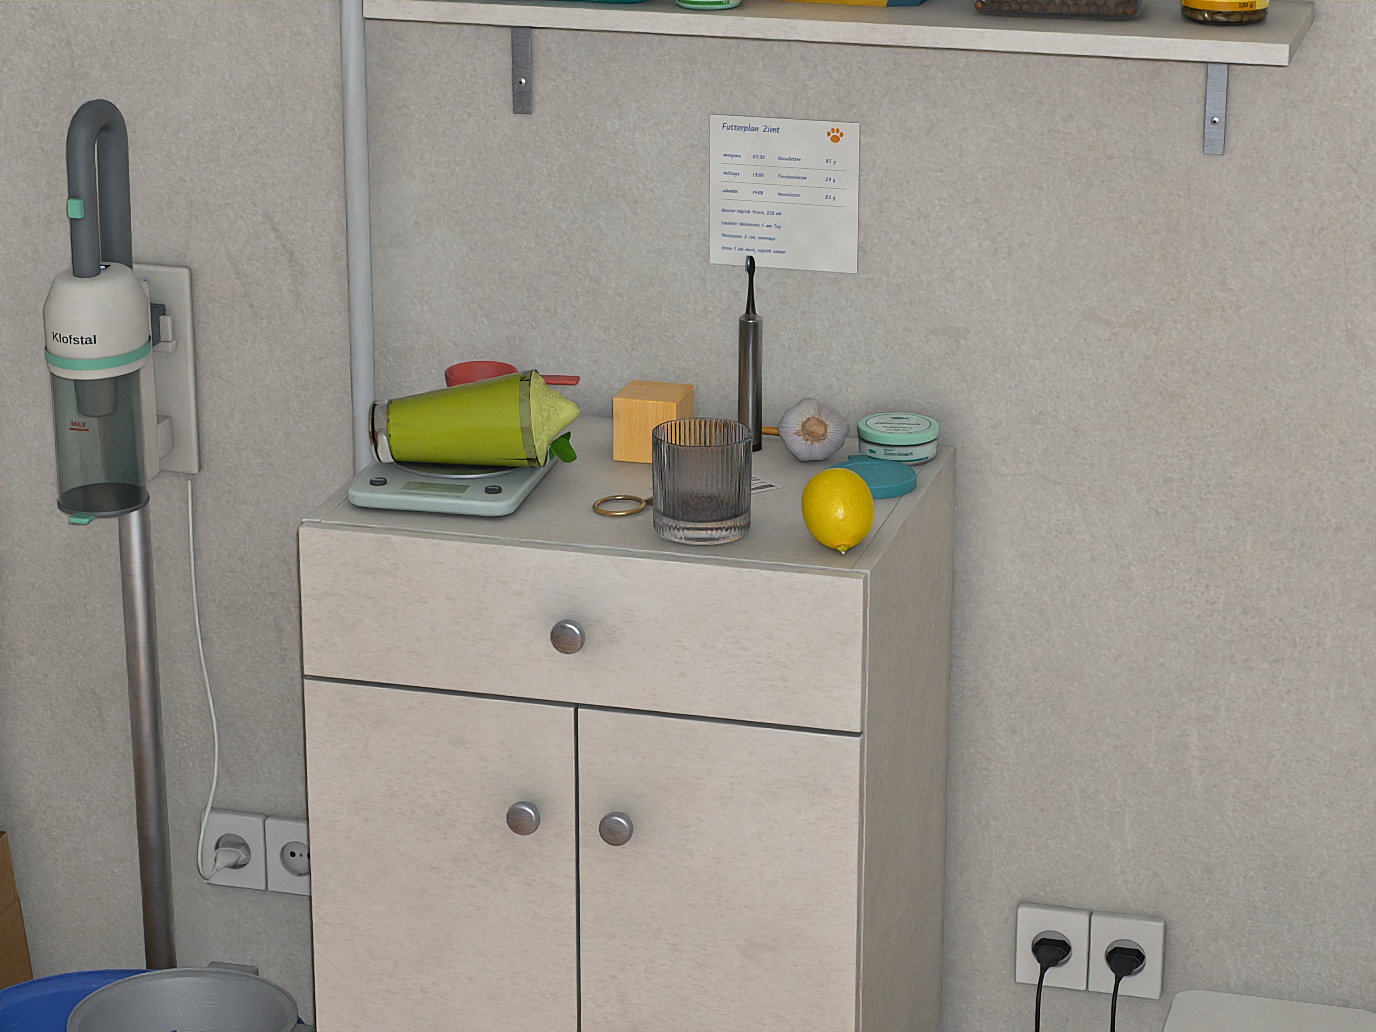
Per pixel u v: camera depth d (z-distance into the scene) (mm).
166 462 3419
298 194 3304
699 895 2967
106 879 3602
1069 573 3208
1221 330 3098
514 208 3248
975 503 3212
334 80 3258
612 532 2945
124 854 3587
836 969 2953
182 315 3364
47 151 3363
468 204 3260
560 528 2955
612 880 2986
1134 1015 3328
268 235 3326
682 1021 3009
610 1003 3024
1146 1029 3329
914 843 3149
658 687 2918
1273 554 3149
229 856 3511
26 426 3463
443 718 2982
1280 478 3125
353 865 3052
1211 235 3074
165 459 3418
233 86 3288
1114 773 3257
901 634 3004
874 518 2980
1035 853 3304
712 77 3156
